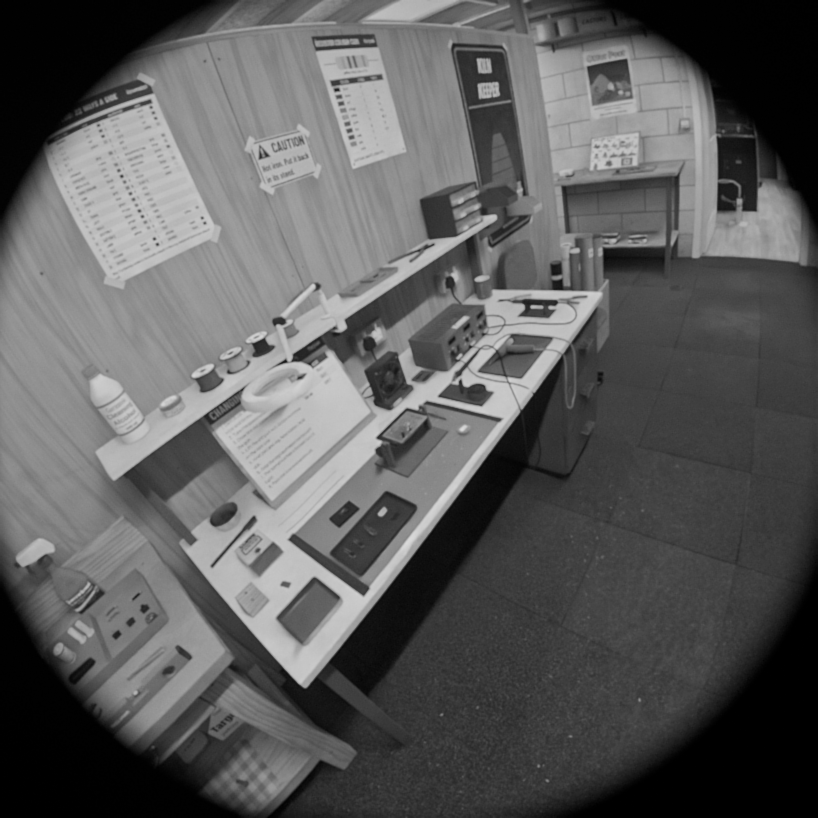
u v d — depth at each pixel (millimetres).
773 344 2139
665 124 2912
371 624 1513
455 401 1247
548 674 1196
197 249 959
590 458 1890
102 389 766
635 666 1130
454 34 1497
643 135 3077
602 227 3799
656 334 2577
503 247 2101
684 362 2259
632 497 1644
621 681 1109
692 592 1251
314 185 1176
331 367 1217
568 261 2527
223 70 890
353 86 1196
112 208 791
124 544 927
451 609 1479
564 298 1617
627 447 1876
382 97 1294
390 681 1314
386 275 1294
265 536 951
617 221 3672
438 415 1191
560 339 1365
